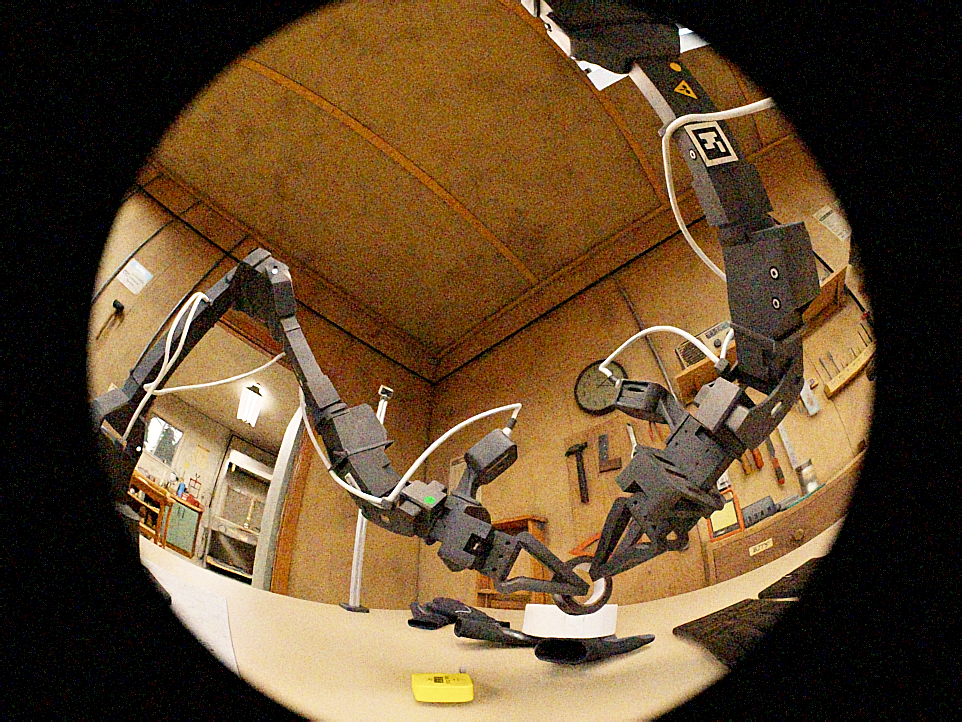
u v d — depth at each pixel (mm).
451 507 240
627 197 1603
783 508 412
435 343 2738
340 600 1126
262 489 3786
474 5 646
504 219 1810
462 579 1350
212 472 3325
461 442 1982
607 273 1756
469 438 1944
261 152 1213
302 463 1414
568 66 957
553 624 290
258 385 2795
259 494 3695
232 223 1538
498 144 1401
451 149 1425
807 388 588
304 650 171
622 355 1404
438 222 1824
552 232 1872
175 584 127
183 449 3009
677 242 1413
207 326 246
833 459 409
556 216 1774
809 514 316
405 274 2148
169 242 1036
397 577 1469
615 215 1722
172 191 1038
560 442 1429
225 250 1414
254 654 107
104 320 551
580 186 1587
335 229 1800
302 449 1466
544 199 1683
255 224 1643
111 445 90
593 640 202
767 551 372
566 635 267
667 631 223
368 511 241
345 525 1431
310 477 1422
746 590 226
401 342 2564
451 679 150
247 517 3295
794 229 74
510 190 1644
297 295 1879
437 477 1970
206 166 1122
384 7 591
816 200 618
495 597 1156
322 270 2063
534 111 1219
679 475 151
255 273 275
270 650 133
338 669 152
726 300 1048
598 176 1516
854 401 385
